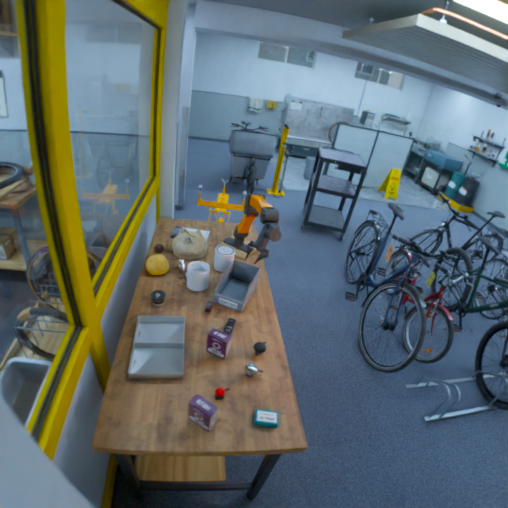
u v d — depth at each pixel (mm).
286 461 1579
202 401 915
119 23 1844
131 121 2249
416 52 2098
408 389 2108
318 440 1711
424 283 3423
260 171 4779
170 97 2187
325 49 2913
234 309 1450
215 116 7584
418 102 7786
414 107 7861
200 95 7250
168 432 908
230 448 897
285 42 2935
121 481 1343
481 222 5869
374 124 7819
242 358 1216
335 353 2337
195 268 1567
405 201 6049
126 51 1960
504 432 1819
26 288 2373
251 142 4454
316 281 3139
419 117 8034
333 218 4132
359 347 2425
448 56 1883
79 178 2448
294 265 3336
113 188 2538
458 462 1625
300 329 2514
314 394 1993
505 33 1579
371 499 1424
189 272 1478
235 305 1434
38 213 2572
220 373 1138
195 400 914
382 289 2336
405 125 8110
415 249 2095
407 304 3022
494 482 1511
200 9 2594
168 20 1880
